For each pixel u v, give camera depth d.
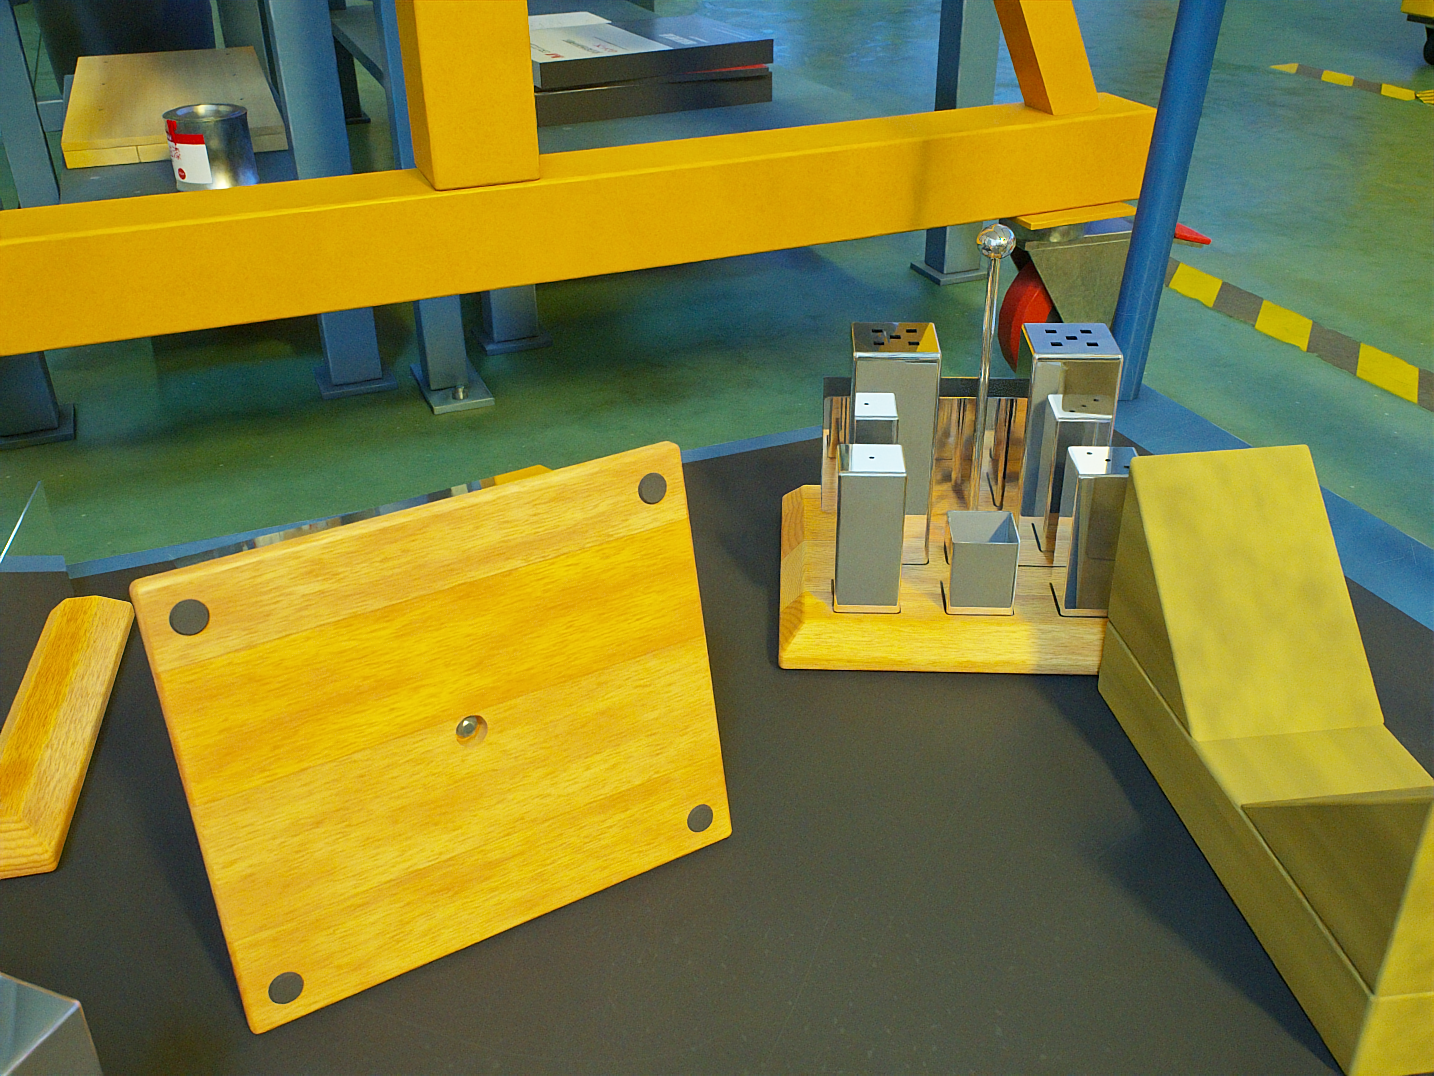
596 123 1.590
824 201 1.129
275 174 1.407
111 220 0.952
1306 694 0.552
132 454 1.264
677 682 0.524
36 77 2.784
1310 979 0.468
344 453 1.261
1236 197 1.946
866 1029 0.472
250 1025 0.469
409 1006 0.483
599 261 1.078
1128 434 0.885
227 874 0.452
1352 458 1.226
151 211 0.971
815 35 3.127
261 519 1.152
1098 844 0.550
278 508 1.169
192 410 1.349
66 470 1.237
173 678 0.430
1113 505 0.624
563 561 0.489
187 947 0.509
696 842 0.545
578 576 0.493
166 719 0.433
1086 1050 0.463
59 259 0.932
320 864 0.468
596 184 1.049
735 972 0.494
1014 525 0.651
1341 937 0.447
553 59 1.556
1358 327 1.503
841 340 1.491
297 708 0.452
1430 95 2.448
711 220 1.099
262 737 0.448
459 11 0.957
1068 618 0.652
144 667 0.667
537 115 1.571
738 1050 0.465
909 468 0.672
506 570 0.478
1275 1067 0.457
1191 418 0.905
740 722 0.622
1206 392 1.357
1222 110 2.415
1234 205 1.912
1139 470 0.580
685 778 0.535
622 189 1.059
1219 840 0.526
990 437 0.719
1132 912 0.518
